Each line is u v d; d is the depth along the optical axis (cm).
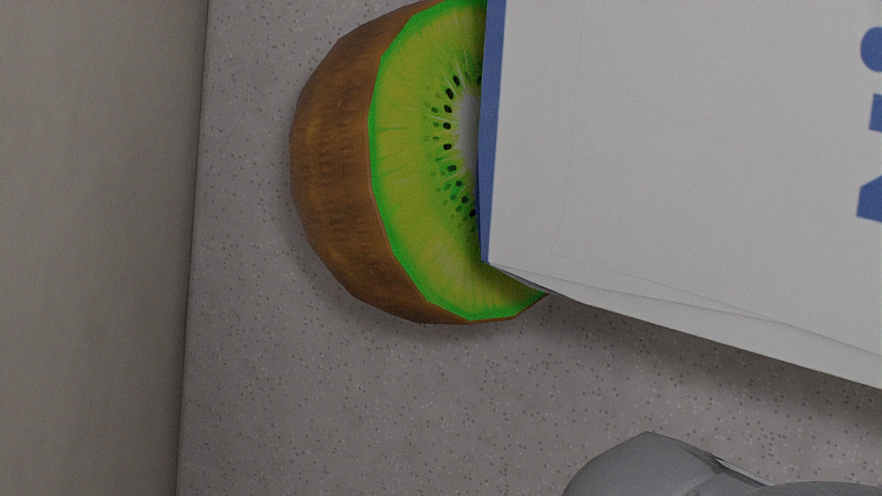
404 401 35.6
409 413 35.6
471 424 34.8
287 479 38.0
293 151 29.3
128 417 38.2
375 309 35.3
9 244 33.2
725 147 22.9
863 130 21.7
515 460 34.4
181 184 37.3
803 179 22.4
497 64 24.5
